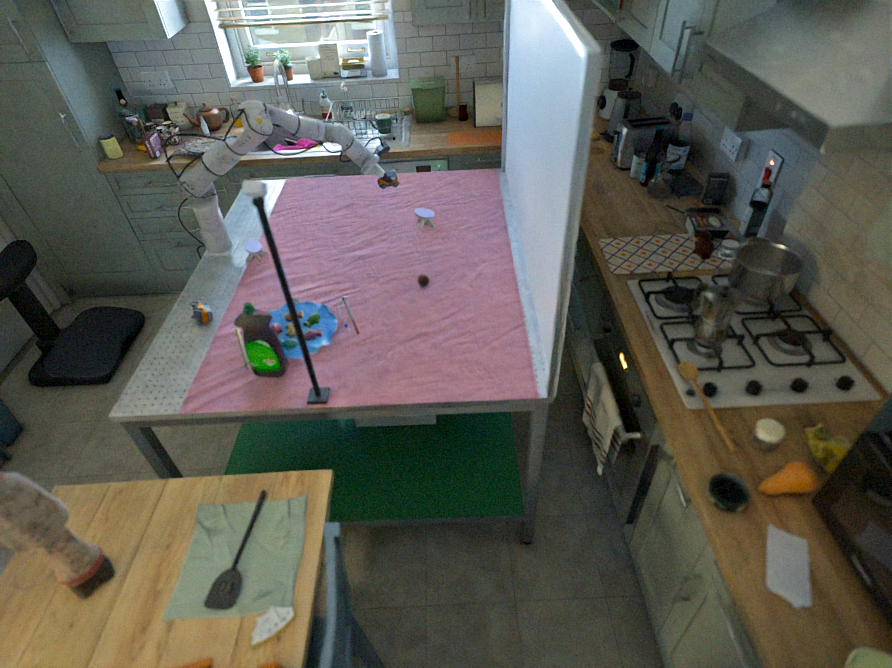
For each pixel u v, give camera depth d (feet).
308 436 7.635
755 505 4.147
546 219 5.109
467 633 6.341
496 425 7.610
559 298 4.336
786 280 5.472
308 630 4.159
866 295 5.086
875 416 4.480
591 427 6.459
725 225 6.185
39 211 10.152
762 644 3.459
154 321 10.985
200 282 6.841
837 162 5.365
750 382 4.915
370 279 6.707
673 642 5.283
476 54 10.267
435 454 7.296
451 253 7.050
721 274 6.187
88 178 9.747
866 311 5.096
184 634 4.167
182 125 10.523
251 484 5.116
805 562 3.802
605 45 10.242
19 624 4.304
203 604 4.293
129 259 10.883
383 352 5.707
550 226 4.913
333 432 7.665
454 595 6.663
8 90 8.765
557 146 4.446
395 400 5.196
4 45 8.327
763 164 6.556
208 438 8.677
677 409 4.864
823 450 4.324
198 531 4.786
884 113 3.190
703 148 8.001
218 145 6.118
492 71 10.472
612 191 7.928
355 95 10.692
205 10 9.721
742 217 7.058
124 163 9.512
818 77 3.505
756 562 3.831
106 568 4.460
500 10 8.869
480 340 5.771
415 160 9.634
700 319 5.168
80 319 10.443
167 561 4.603
